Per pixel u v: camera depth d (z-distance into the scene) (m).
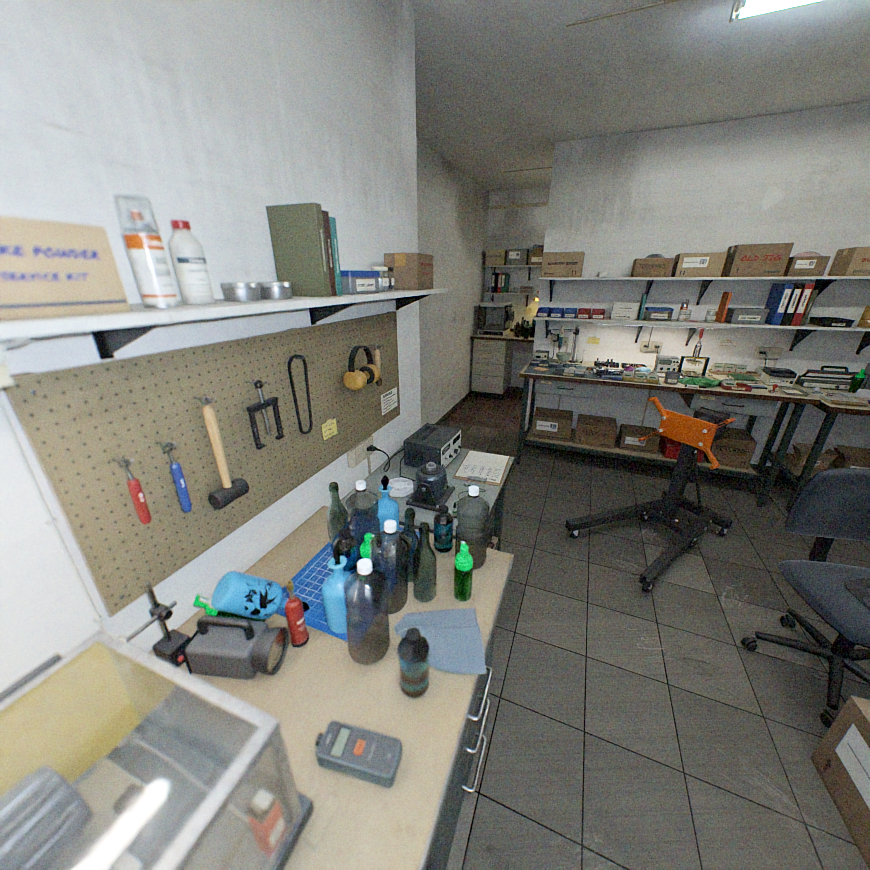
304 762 0.697
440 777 0.677
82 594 0.768
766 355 3.113
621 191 3.103
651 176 3.001
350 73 1.278
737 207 2.882
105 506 0.759
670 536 2.597
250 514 1.110
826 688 1.661
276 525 1.256
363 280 1.206
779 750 1.445
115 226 0.729
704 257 2.855
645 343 3.401
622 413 3.717
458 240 4.221
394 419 1.959
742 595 2.127
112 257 0.566
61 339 0.679
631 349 3.486
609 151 3.041
